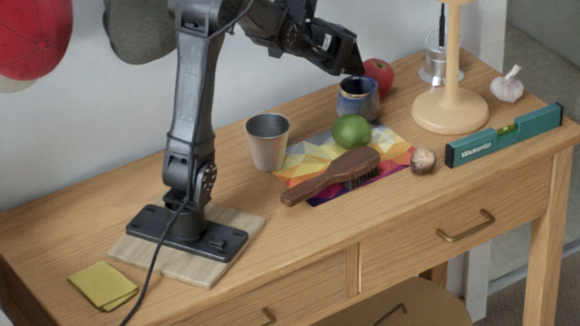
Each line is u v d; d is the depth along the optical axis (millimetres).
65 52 2256
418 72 2777
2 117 2394
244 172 2534
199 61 2231
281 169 2537
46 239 2399
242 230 2370
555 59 4285
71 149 2506
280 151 2508
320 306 2452
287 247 2366
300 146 2591
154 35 2352
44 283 2309
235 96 2657
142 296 2266
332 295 2456
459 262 3259
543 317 2839
